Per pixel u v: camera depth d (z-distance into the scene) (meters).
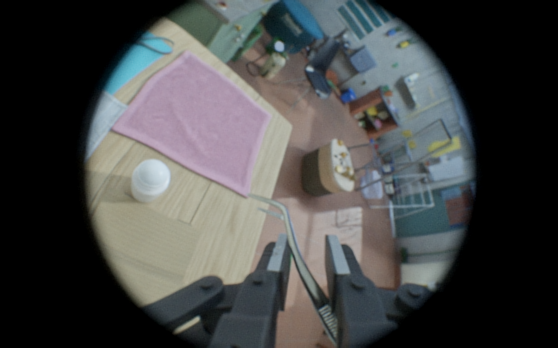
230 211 0.348
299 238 1.620
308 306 1.442
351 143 3.284
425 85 3.147
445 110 3.398
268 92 1.974
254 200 0.395
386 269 2.810
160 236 0.251
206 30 0.669
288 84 2.342
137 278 0.210
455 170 2.861
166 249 0.251
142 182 0.189
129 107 0.265
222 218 0.332
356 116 3.979
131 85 0.278
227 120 0.404
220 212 0.333
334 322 0.068
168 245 0.254
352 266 0.073
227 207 0.346
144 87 0.291
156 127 0.291
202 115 0.364
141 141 0.267
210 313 0.053
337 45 1.774
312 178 1.765
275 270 0.068
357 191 2.813
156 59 0.321
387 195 3.969
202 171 0.328
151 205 0.257
